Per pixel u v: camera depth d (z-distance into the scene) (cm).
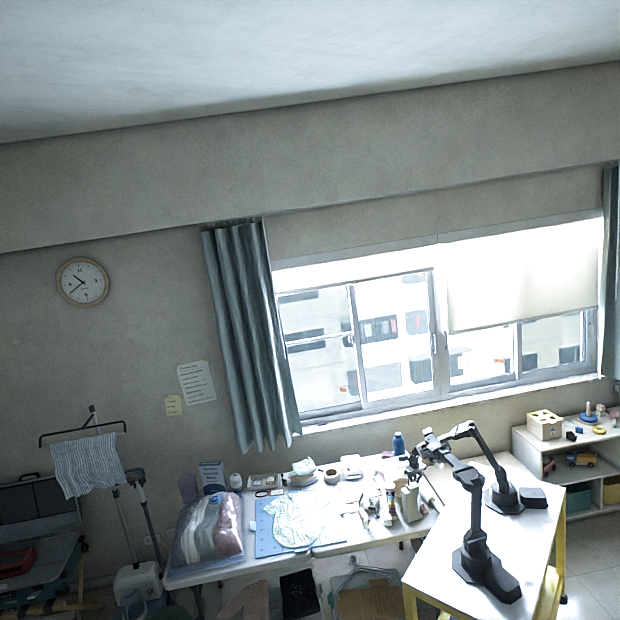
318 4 111.1
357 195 232.9
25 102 153.5
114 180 218.5
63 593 238.5
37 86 139.6
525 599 163.6
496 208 273.7
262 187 226.8
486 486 226.3
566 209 278.8
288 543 218.0
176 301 265.0
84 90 150.1
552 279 290.3
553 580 223.8
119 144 215.1
